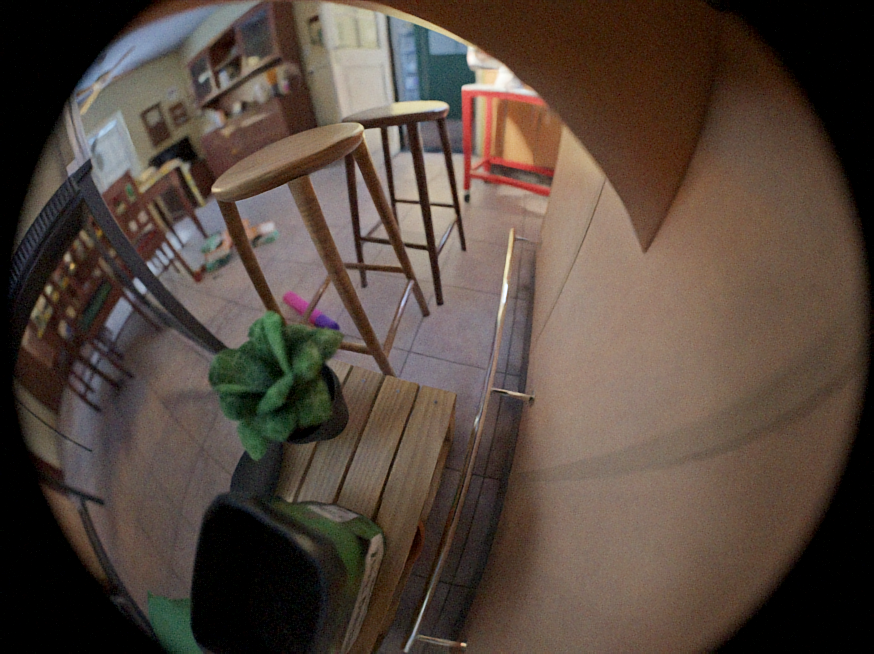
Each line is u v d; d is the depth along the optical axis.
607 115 0.110
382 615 0.179
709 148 0.078
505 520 0.417
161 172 0.775
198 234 1.659
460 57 2.252
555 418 0.352
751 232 0.059
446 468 0.630
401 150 2.183
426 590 0.301
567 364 0.363
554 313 0.515
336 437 0.340
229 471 0.588
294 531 0.118
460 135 2.477
